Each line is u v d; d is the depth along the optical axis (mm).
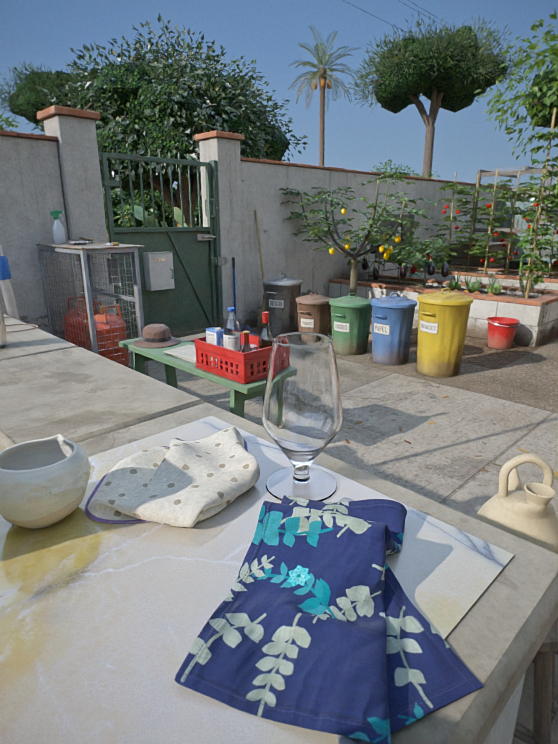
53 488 429
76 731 273
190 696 293
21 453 485
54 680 303
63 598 369
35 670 310
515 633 339
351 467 567
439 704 288
